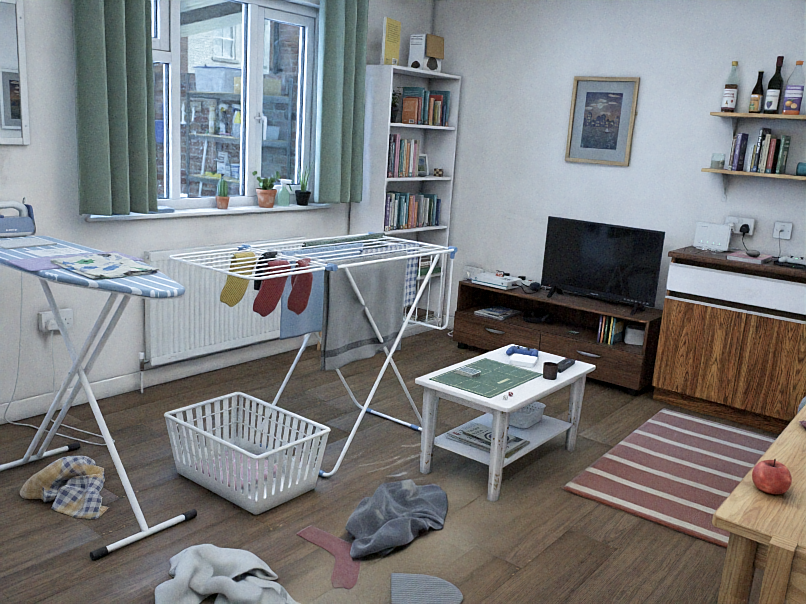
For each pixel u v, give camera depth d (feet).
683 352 13.423
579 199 15.651
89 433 11.001
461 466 10.756
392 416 12.446
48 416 9.272
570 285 15.159
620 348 14.320
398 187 17.279
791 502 4.963
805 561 3.483
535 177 16.212
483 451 10.201
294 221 15.065
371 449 11.122
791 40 12.834
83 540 8.293
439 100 16.640
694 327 13.240
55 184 11.105
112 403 12.206
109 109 11.038
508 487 10.210
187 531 8.609
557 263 15.271
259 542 8.483
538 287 15.687
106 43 10.843
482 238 17.270
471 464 10.843
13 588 7.394
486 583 7.996
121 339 12.480
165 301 12.679
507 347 11.952
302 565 8.098
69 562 7.876
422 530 8.969
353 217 16.190
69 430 11.081
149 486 9.584
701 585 8.223
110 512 8.905
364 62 14.698
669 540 9.116
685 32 13.886
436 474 10.453
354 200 15.313
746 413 13.082
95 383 12.207
